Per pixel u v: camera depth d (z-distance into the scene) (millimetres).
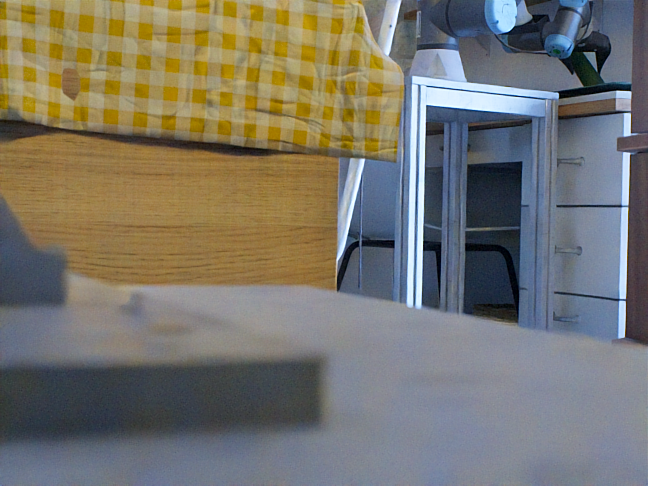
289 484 141
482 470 151
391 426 181
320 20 1359
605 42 2923
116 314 244
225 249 1330
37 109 1235
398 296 2455
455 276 2899
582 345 302
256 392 178
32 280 260
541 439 173
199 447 162
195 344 192
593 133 2673
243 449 161
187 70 1296
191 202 1315
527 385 228
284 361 179
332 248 1378
